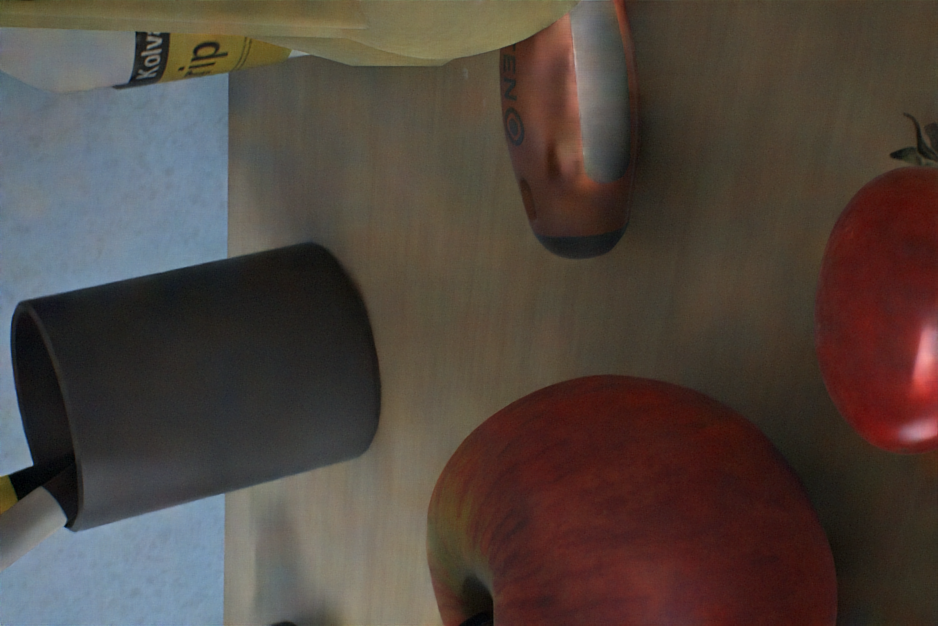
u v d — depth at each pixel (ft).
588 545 0.984
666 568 0.978
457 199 1.437
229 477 1.634
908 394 0.830
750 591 0.991
